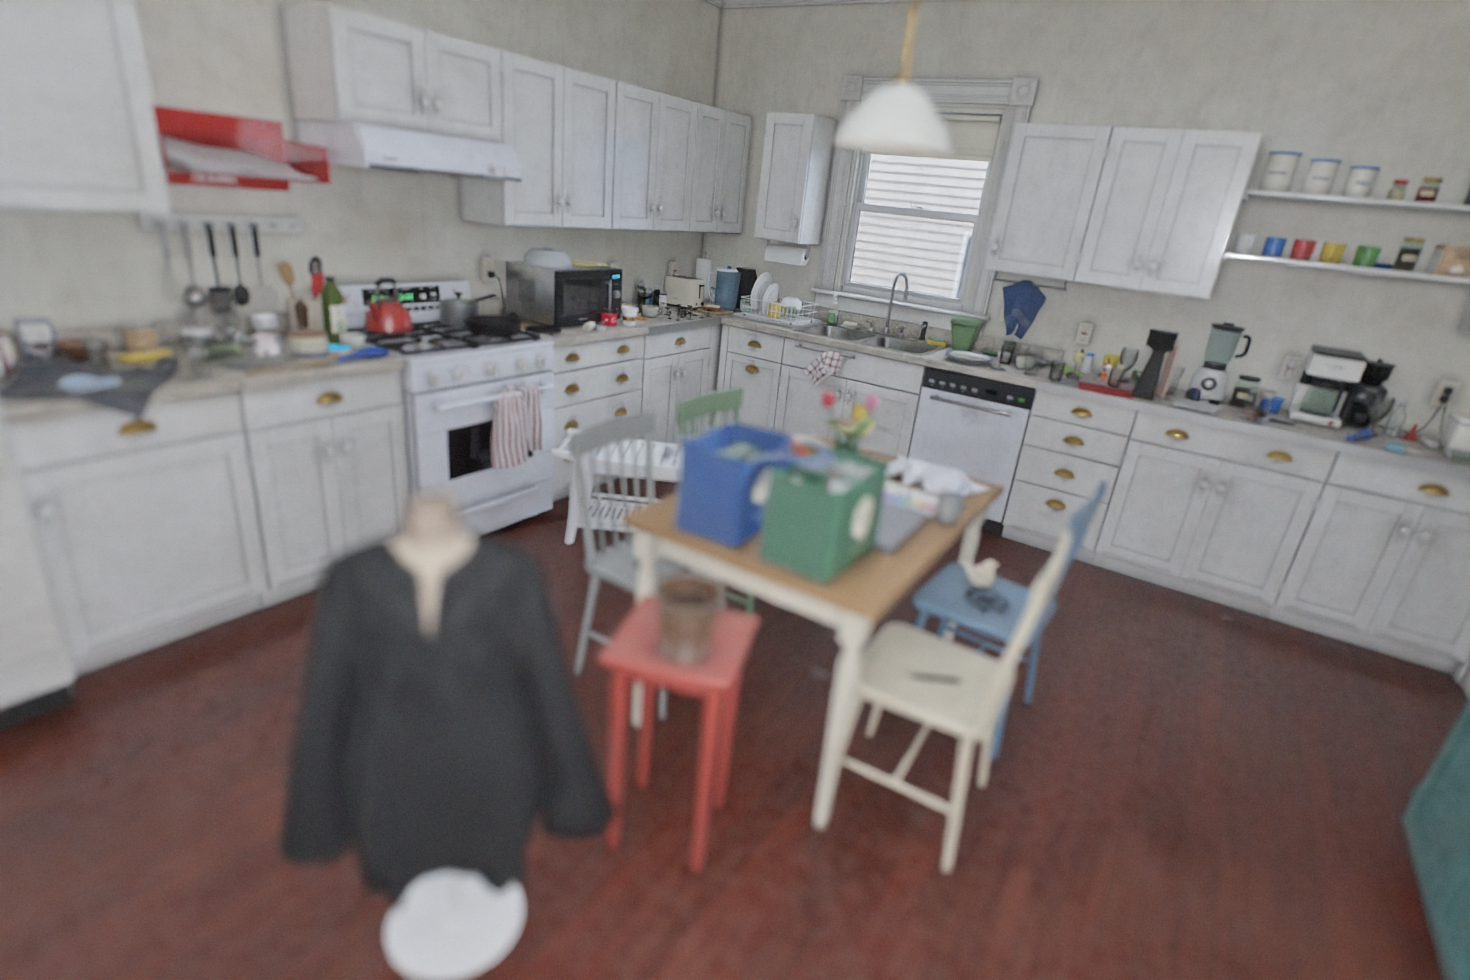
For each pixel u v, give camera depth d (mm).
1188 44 3611
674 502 2290
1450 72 3165
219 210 2815
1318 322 3620
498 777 1477
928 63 4260
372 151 2774
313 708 1411
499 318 3562
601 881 1888
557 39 3860
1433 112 3224
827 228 4826
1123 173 3628
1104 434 3720
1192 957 1854
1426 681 3206
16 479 1968
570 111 3661
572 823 1672
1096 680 2961
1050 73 3951
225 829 1921
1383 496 3194
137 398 2221
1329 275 3552
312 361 2748
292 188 3005
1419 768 2644
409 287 3483
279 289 3071
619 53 4234
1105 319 4114
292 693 2426
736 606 3218
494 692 1455
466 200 3620
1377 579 3275
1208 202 3478
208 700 2357
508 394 3306
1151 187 3582
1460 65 3145
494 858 1551
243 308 2978
